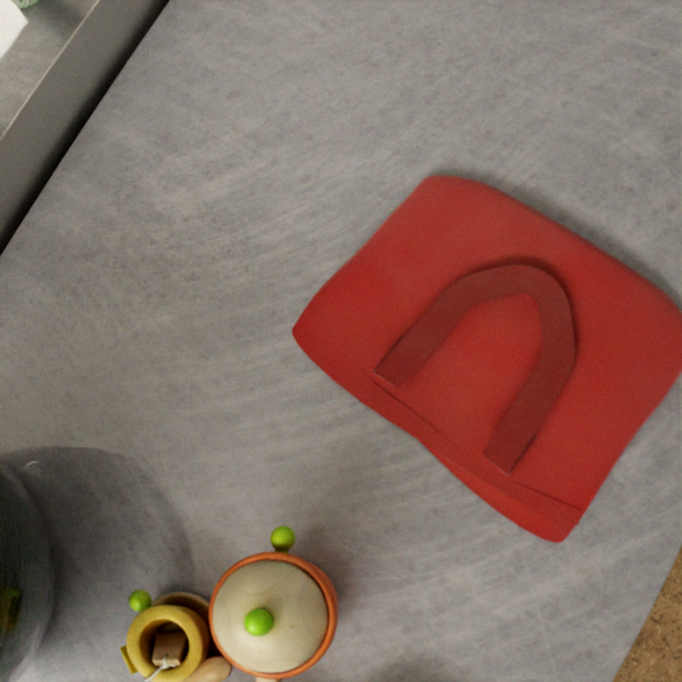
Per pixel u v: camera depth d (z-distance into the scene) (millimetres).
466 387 350
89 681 390
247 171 503
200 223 505
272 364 429
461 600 308
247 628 278
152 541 415
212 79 562
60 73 581
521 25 431
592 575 275
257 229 478
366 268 412
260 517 388
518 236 362
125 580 412
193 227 506
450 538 326
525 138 398
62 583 432
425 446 354
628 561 267
